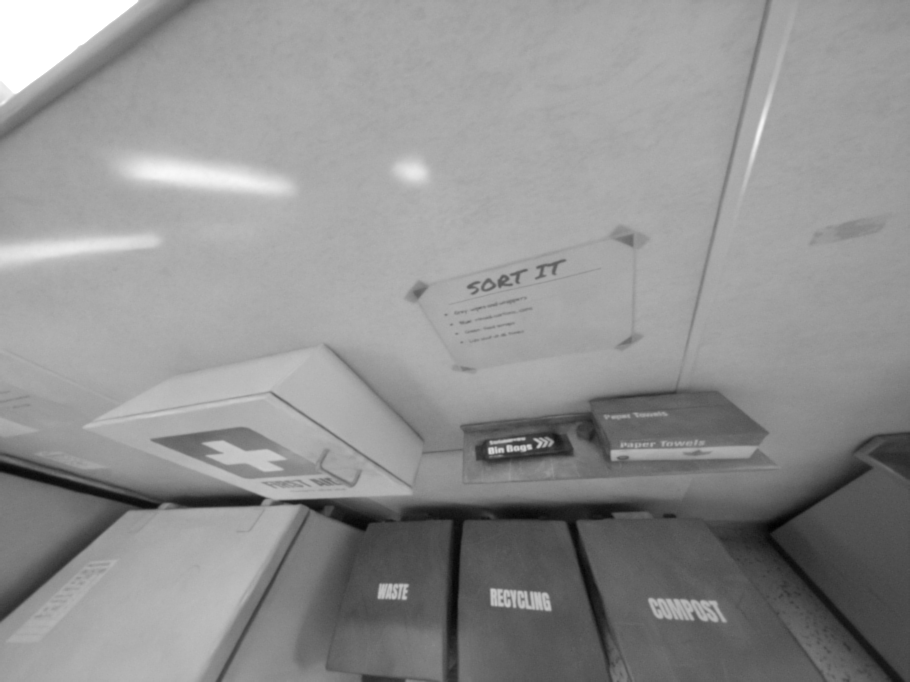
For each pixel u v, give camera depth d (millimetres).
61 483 1119
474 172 251
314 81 213
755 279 309
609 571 644
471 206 272
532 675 545
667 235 280
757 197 252
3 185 284
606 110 215
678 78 201
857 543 631
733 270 303
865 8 174
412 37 194
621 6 179
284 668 684
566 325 369
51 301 397
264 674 643
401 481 546
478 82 208
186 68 212
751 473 670
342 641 673
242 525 853
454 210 275
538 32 189
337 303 369
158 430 379
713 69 197
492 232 289
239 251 322
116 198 286
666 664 509
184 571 768
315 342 426
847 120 211
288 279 346
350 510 1157
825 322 345
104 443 778
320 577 850
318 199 275
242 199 280
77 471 987
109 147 254
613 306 343
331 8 187
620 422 411
